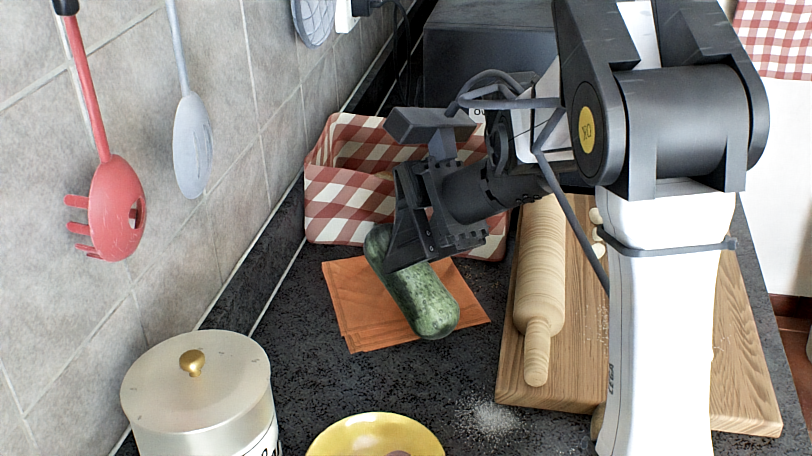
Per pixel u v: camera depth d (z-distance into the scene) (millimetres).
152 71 658
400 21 1564
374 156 1120
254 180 899
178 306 743
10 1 485
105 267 616
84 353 598
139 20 634
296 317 900
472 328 876
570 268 933
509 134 662
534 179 721
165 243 711
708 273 435
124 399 582
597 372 784
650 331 440
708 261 433
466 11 1073
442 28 1023
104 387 630
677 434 458
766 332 858
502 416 764
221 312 800
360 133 1097
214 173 794
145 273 679
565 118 541
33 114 516
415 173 782
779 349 835
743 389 759
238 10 814
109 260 561
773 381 795
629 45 426
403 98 1292
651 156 407
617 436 483
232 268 861
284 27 948
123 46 612
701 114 406
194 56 729
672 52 459
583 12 441
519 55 1020
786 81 1874
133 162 642
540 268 845
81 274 585
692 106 406
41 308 543
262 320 896
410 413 770
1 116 487
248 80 856
